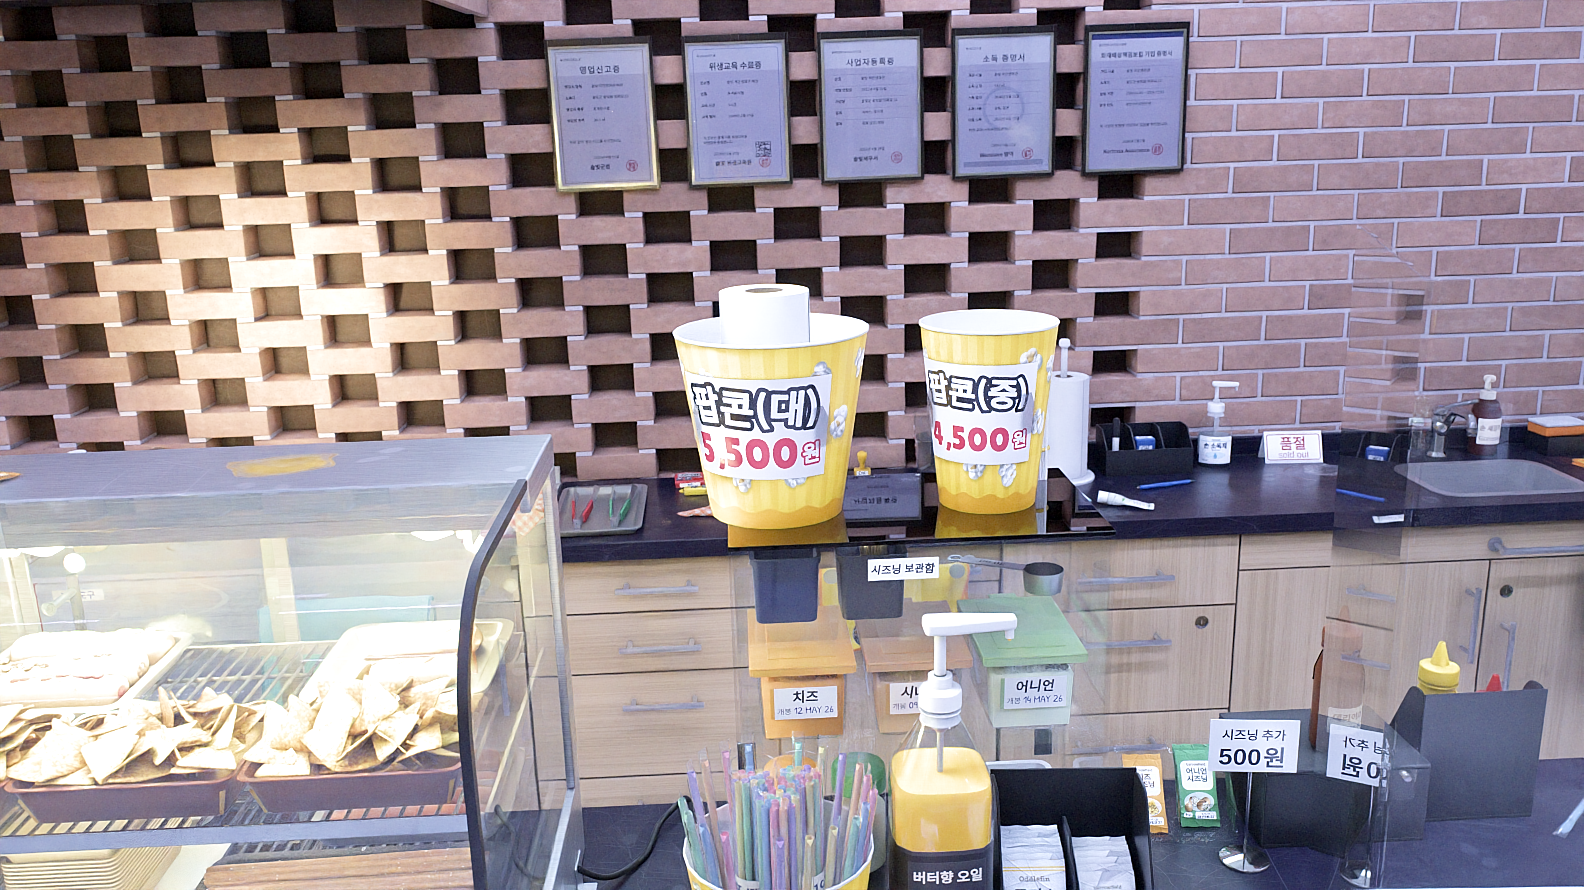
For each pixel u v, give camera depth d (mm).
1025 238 2948
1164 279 2987
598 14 2868
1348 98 2905
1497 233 2996
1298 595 2727
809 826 1215
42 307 2886
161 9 2822
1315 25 2857
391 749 1027
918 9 2809
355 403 3017
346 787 1027
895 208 2919
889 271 2954
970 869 1233
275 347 3023
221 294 2897
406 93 2891
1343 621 1205
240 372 2943
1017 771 1333
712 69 2806
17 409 2940
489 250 2989
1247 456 3081
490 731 1014
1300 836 1486
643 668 2711
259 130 2897
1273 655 2760
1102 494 2742
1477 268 3015
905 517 1344
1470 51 2887
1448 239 2995
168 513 1198
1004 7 2904
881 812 1433
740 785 1208
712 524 2698
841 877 1270
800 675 1336
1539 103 2923
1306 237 2978
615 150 2843
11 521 1193
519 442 1342
